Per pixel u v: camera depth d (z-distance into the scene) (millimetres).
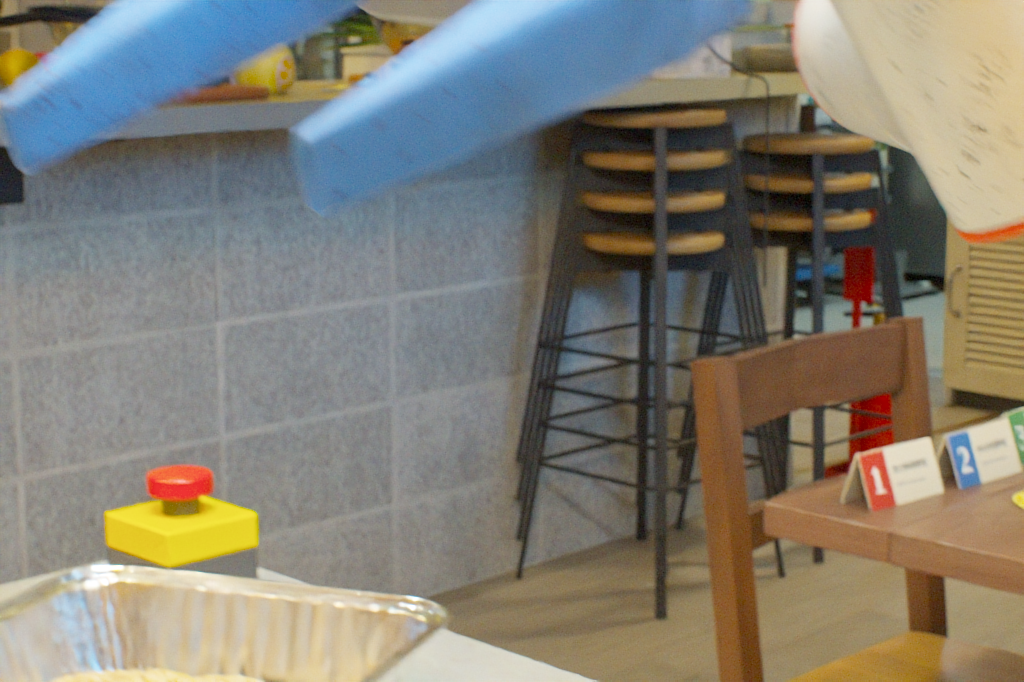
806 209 4140
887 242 4182
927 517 1675
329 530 3598
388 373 3659
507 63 375
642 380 4062
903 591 3829
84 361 3175
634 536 4223
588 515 4115
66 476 3176
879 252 4170
